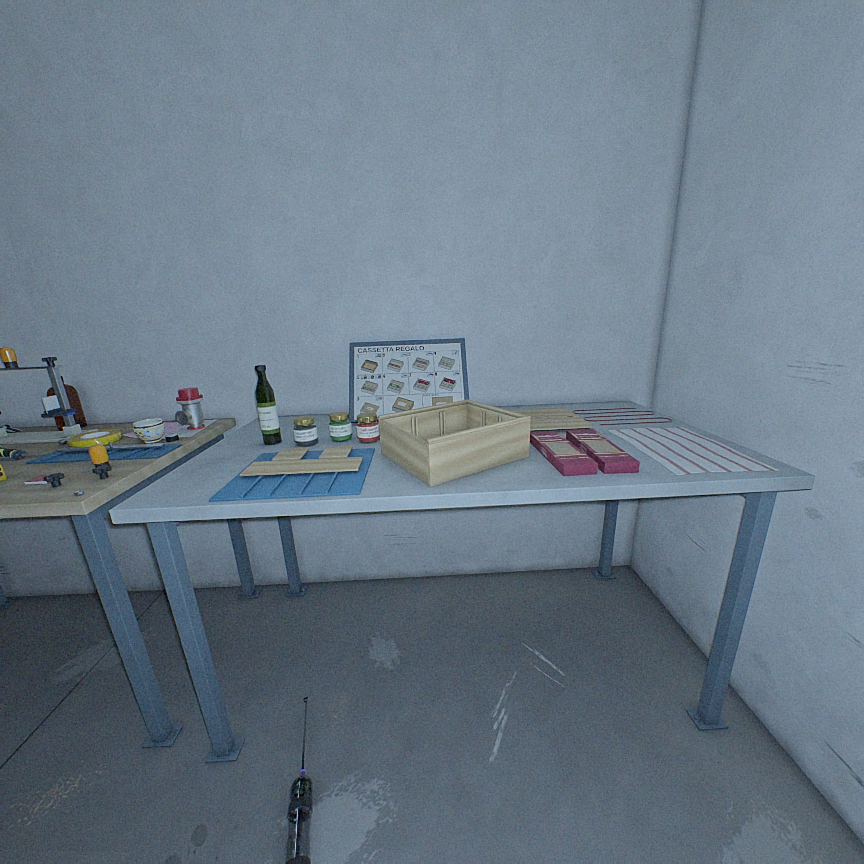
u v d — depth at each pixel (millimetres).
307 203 1358
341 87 1263
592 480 868
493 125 1310
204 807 978
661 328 1529
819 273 911
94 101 1248
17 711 1241
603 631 1478
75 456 1149
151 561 1757
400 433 952
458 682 1295
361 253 1412
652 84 1291
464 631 1505
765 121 1031
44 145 1277
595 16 1231
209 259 1399
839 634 900
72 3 1172
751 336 1111
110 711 1234
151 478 1139
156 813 968
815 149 905
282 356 1510
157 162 1305
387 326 1491
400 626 1541
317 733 1149
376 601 1682
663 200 1396
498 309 1488
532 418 1331
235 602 1706
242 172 1323
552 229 1412
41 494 901
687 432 1171
